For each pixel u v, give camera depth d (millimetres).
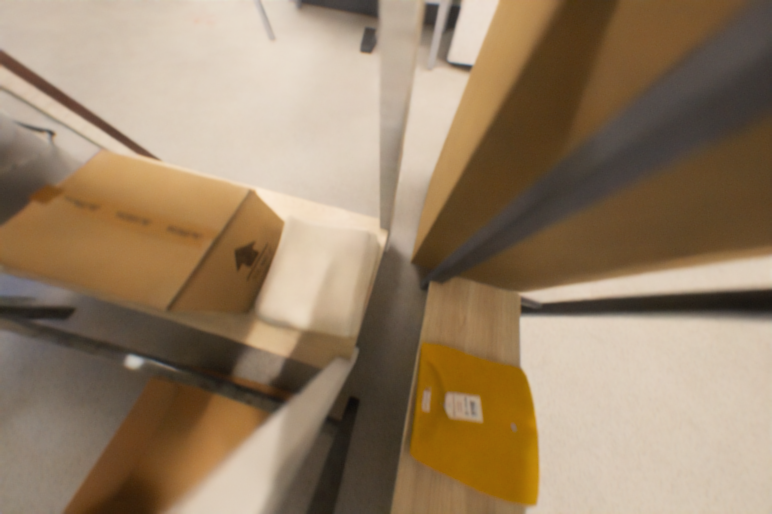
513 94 203
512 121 225
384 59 223
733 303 293
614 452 601
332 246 517
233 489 125
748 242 298
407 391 644
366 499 554
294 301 448
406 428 460
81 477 579
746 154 208
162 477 571
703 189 245
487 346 526
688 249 336
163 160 1014
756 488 587
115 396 643
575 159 170
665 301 351
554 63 177
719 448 613
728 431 628
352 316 449
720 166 221
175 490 562
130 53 1343
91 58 1308
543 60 177
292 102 1202
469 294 577
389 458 584
